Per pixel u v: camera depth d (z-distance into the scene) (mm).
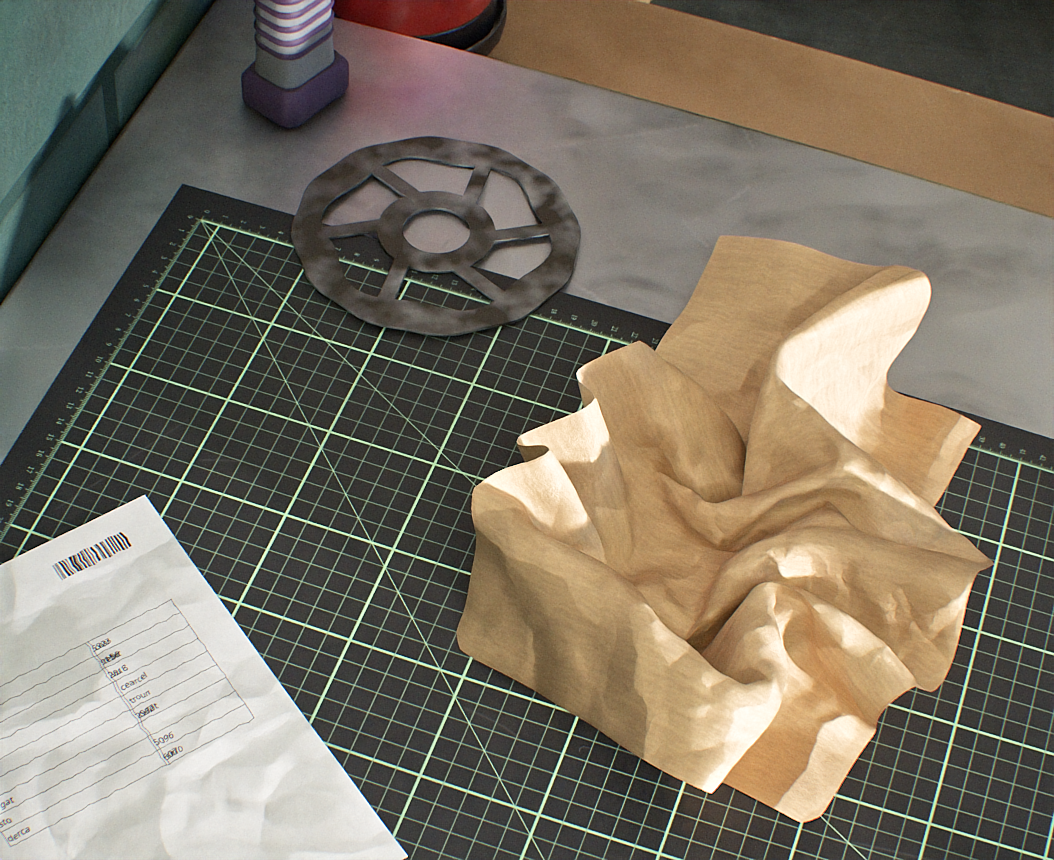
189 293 973
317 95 1048
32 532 880
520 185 1035
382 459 916
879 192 1047
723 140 1065
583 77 1271
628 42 1295
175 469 906
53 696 828
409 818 804
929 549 856
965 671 860
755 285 967
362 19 1213
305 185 1028
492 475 836
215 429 922
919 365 973
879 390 950
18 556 871
